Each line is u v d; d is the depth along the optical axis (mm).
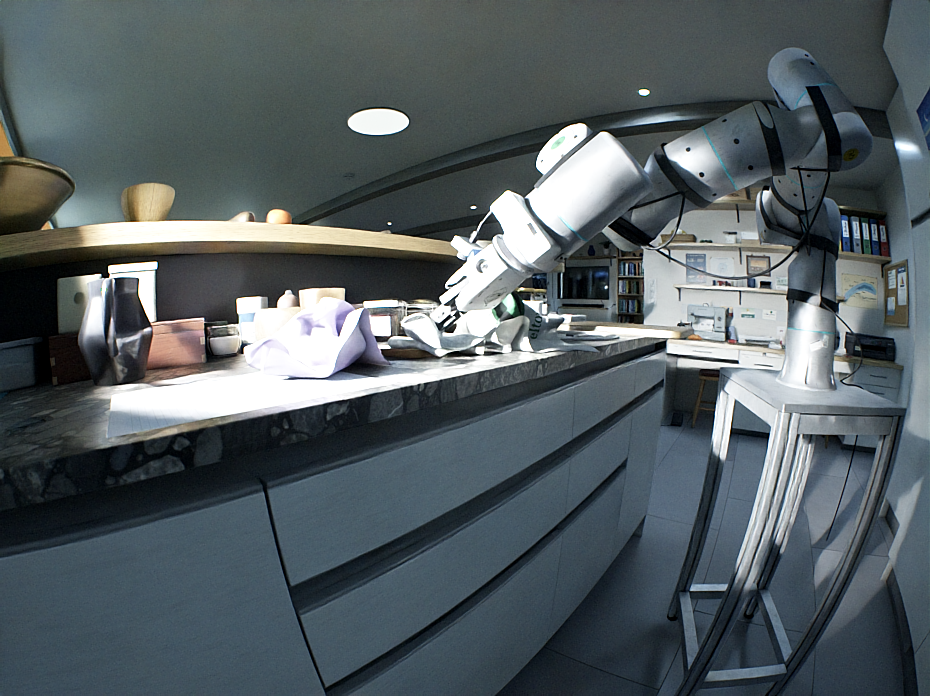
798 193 469
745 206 2690
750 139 343
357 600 400
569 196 431
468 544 550
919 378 920
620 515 1175
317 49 1333
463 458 519
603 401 895
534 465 764
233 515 290
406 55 1488
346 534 385
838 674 498
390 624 443
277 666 317
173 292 704
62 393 355
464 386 483
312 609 356
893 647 434
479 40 1373
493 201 4524
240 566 294
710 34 1004
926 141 423
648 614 1060
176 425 259
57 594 154
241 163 2611
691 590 972
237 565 291
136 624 208
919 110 383
